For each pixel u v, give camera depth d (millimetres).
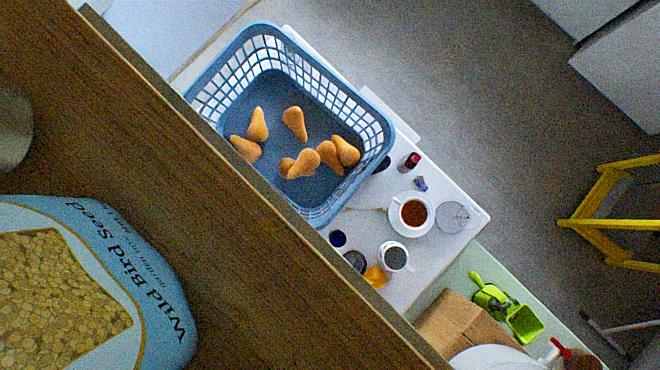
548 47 2204
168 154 283
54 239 188
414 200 1196
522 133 2150
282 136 1266
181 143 284
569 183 2120
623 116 2161
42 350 143
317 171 1254
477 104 2167
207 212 279
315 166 1182
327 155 1196
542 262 2074
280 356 268
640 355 2014
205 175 282
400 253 1219
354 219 1242
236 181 281
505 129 2152
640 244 1838
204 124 622
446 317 1142
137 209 279
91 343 160
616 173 1976
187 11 2224
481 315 998
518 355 891
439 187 1254
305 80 1185
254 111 1247
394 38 2208
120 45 637
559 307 2049
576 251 2081
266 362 268
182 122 286
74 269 186
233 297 273
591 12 1954
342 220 1242
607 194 1964
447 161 2132
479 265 1326
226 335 270
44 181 281
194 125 622
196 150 284
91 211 236
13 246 165
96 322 169
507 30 2215
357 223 1241
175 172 282
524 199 2110
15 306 145
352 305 272
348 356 268
